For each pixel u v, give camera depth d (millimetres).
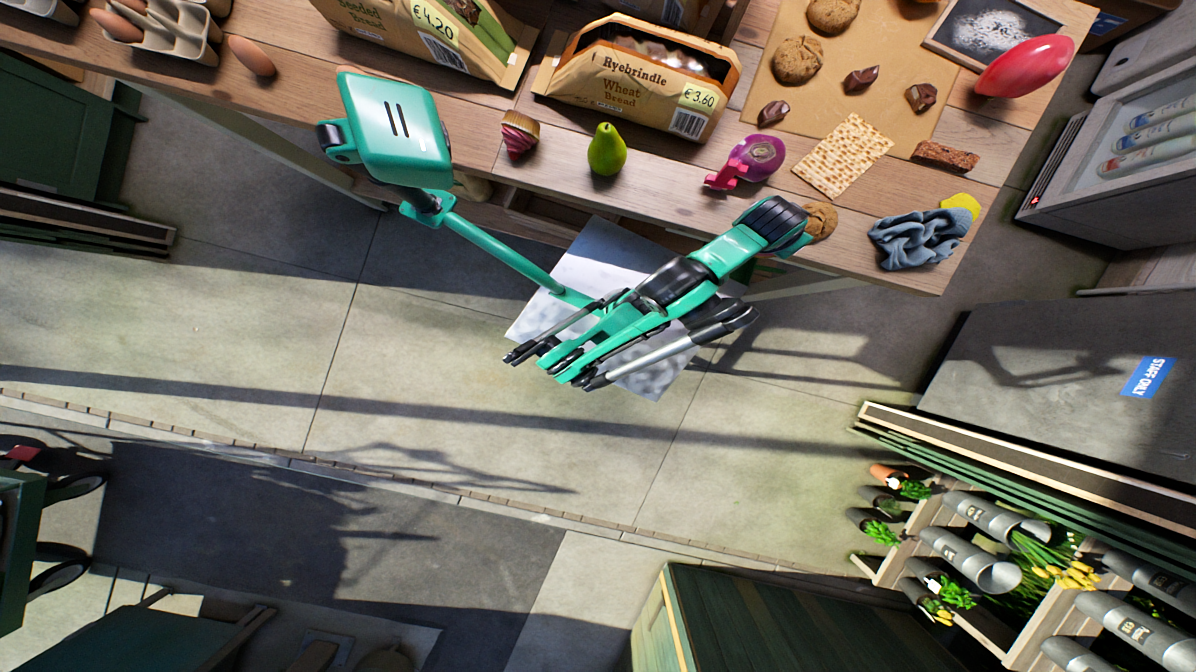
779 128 529
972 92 527
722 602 1375
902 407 1455
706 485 1487
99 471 1395
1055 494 864
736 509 1507
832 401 1445
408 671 1499
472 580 1534
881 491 1430
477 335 1374
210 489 1448
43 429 1396
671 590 1394
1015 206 1346
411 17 422
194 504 1456
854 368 1426
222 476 1441
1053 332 1038
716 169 536
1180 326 816
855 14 492
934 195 548
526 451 1448
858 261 560
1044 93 530
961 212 498
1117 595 1079
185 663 1263
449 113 516
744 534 1525
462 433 1431
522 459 1453
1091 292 1357
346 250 1317
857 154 533
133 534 1469
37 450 1301
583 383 334
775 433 1460
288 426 1411
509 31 478
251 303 1338
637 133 526
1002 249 1369
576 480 1471
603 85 446
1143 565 983
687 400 1431
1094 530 731
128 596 1511
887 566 1386
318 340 1364
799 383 1431
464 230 389
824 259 559
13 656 1541
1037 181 1296
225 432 1409
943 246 532
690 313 224
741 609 1363
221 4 475
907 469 1497
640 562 1540
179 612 1527
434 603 1547
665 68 423
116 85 1163
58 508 1446
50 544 1468
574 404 1423
